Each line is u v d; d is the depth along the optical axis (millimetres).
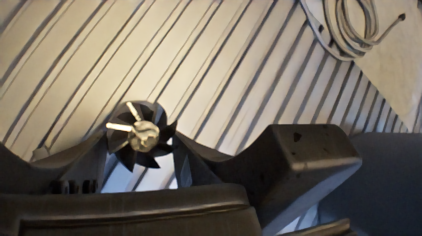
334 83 376
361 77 412
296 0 354
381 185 270
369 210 269
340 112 382
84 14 216
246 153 54
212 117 278
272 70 319
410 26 508
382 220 251
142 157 119
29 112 203
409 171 251
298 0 347
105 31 225
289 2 334
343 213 303
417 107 518
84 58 217
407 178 248
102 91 224
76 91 216
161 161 250
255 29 321
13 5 186
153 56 247
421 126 530
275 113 321
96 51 222
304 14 347
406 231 222
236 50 293
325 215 334
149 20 245
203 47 273
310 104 351
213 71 279
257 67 322
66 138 209
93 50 221
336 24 380
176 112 270
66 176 65
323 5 366
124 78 235
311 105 352
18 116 191
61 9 216
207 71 277
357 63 405
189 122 265
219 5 286
